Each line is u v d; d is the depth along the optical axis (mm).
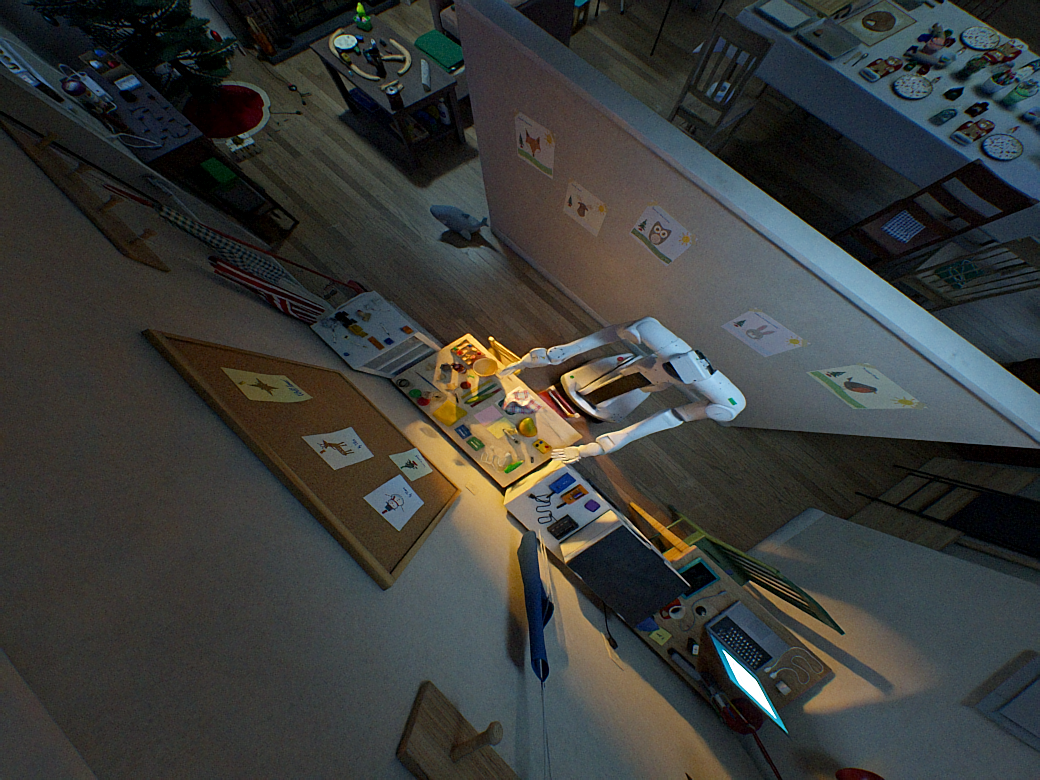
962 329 2203
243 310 1027
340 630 411
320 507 540
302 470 592
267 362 835
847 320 914
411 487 868
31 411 353
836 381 1117
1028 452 1753
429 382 1619
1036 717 859
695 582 1257
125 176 1540
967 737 932
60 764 201
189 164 1704
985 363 805
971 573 1272
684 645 1240
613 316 1992
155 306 686
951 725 967
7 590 244
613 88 936
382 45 2040
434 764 351
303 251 2325
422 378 1629
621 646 1099
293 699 319
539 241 1914
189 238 1202
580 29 2607
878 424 1134
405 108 1975
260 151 2439
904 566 1429
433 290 2273
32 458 320
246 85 2544
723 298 1196
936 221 1573
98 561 295
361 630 433
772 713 1042
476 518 1064
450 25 2144
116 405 434
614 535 1117
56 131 1302
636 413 2130
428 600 577
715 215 953
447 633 546
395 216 2363
